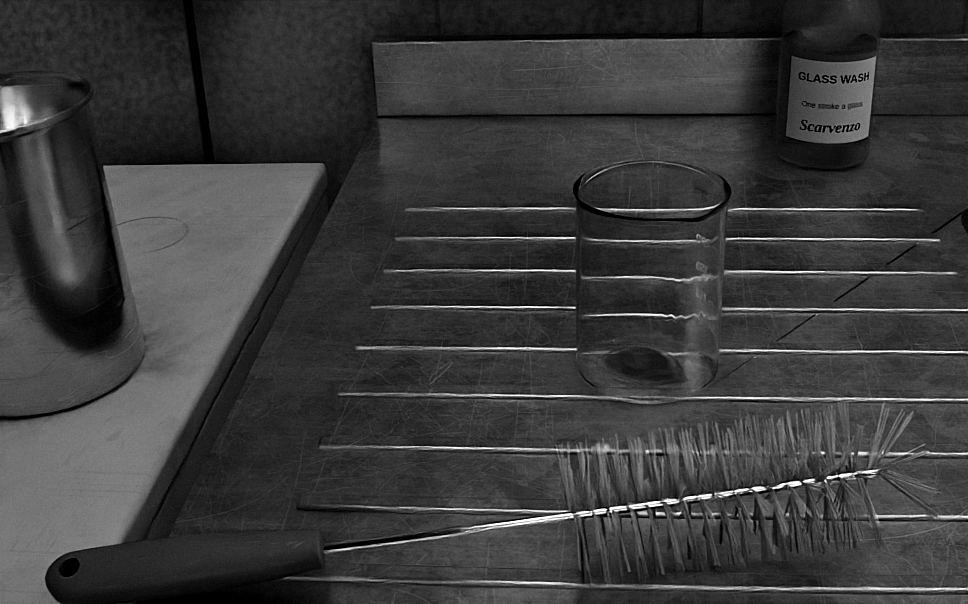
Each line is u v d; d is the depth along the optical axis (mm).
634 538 455
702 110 930
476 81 935
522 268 704
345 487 527
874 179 808
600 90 930
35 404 633
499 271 703
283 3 940
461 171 847
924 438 540
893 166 827
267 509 515
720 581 460
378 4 934
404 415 576
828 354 608
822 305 650
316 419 575
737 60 909
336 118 981
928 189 790
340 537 496
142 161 1014
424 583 468
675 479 453
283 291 837
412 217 780
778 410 566
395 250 738
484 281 696
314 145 993
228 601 464
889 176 811
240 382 738
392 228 766
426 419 572
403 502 512
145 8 951
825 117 803
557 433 557
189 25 930
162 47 965
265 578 458
